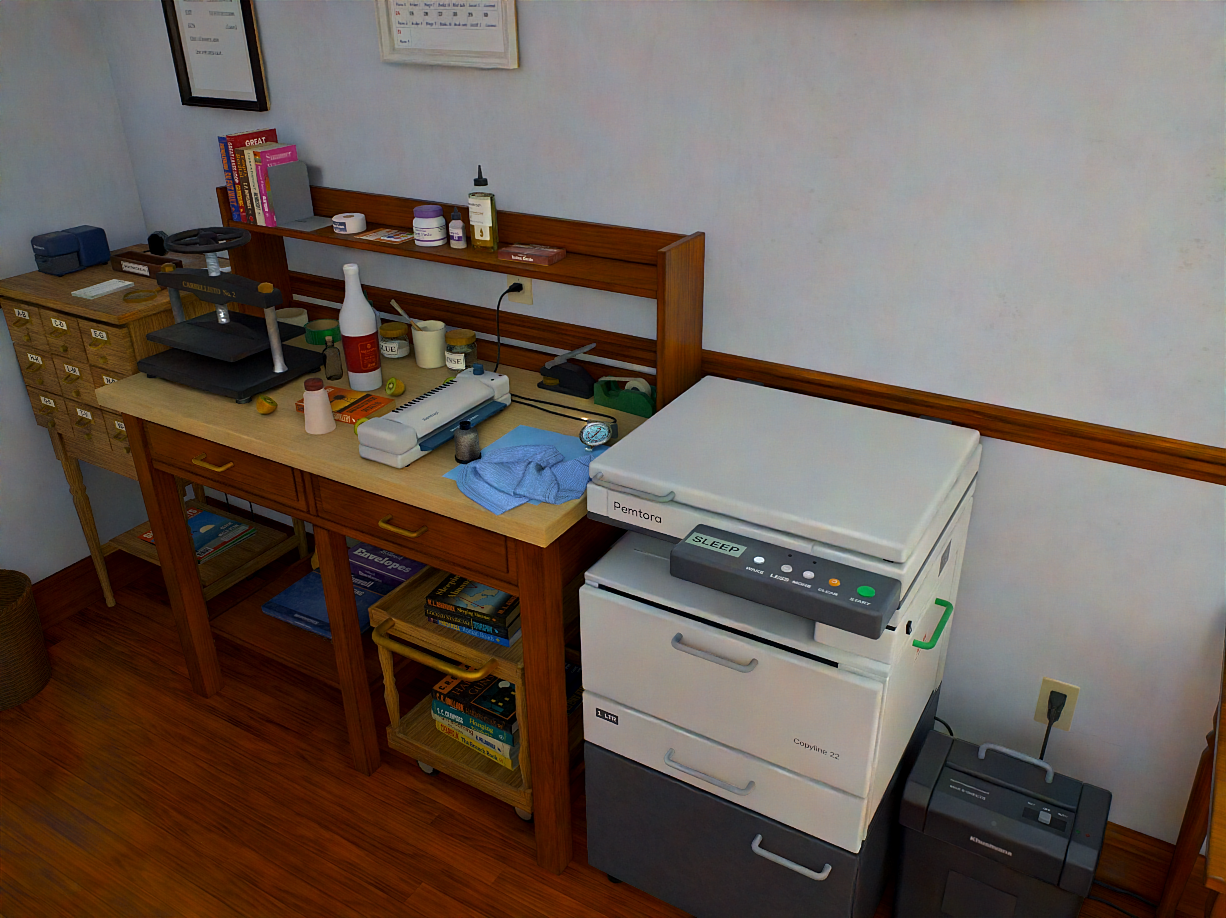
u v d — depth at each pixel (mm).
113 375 2468
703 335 2118
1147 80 1527
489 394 2089
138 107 2778
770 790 1737
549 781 2031
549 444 1996
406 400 2208
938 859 1829
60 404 2662
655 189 2040
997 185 1698
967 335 1826
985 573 1997
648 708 1816
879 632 1414
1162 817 2007
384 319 2551
